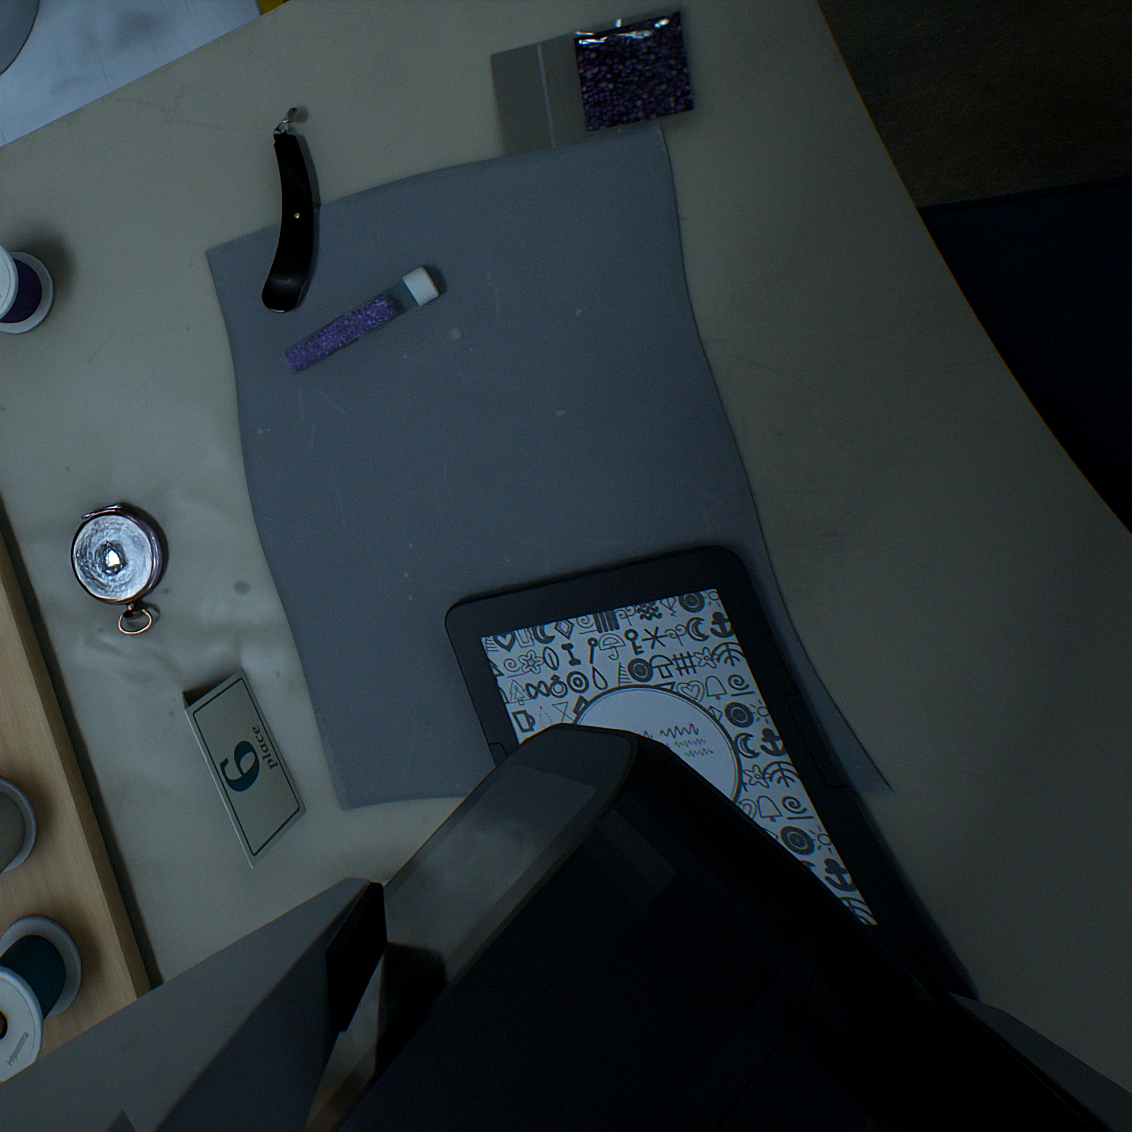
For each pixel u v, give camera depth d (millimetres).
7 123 673
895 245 381
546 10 424
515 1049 109
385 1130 110
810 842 379
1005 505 370
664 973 109
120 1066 83
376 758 437
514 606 409
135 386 484
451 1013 112
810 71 392
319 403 449
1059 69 976
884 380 381
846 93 388
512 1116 107
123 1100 78
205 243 473
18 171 509
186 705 450
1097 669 365
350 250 446
